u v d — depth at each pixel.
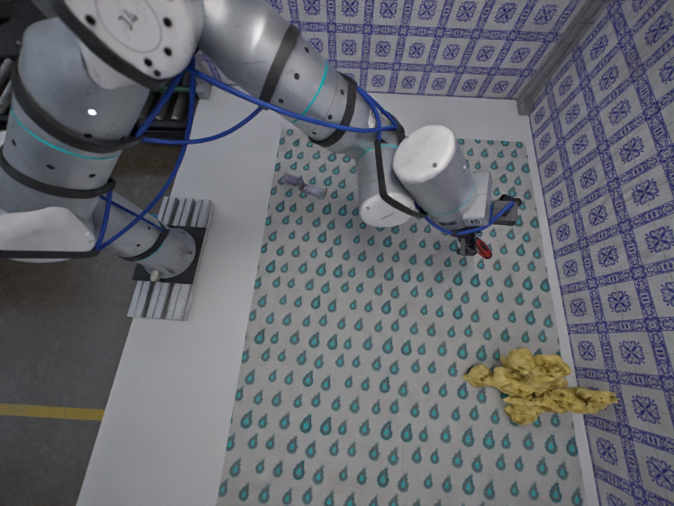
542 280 0.823
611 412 0.638
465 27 0.824
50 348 1.452
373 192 0.444
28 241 0.398
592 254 0.715
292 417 0.712
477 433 0.698
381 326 0.783
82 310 1.515
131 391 0.734
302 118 0.382
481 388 0.731
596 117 0.730
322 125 0.398
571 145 0.808
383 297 0.809
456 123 1.012
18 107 0.293
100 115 0.303
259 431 0.702
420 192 0.415
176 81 0.349
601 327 0.676
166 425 0.708
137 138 0.363
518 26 0.812
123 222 0.565
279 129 1.007
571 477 0.668
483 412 0.713
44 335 1.474
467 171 0.418
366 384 0.735
